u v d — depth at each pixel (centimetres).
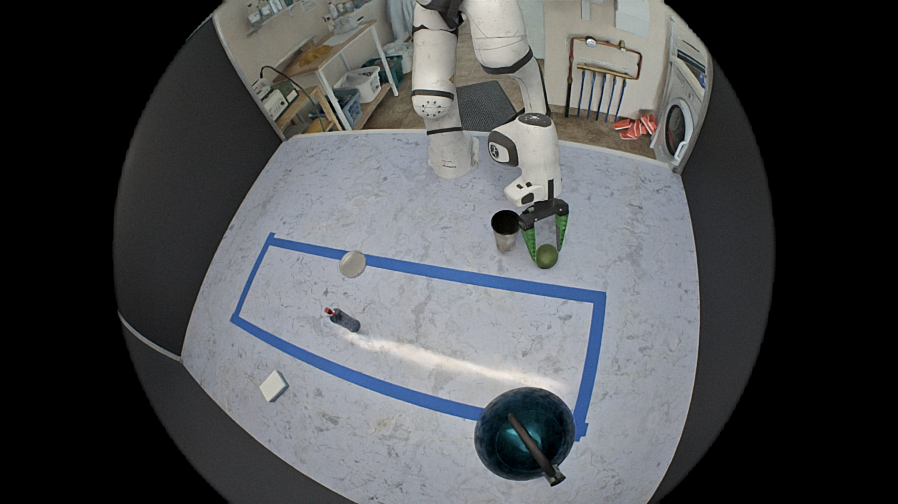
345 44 168.0
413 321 78.0
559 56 167.8
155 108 50.6
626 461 47.7
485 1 38.5
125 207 48.8
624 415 54.7
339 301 84.9
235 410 71.5
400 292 82.8
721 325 46.1
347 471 59.7
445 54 60.6
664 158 157.1
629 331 64.8
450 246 86.9
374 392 70.2
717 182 54.8
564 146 98.1
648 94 161.4
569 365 64.7
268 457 58.0
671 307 64.2
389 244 91.2
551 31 151.3
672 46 100.6
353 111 215.1
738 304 39.2
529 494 50.2
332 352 77.5
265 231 106.4
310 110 210.1
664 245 73.0
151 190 65.8
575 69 172.6
